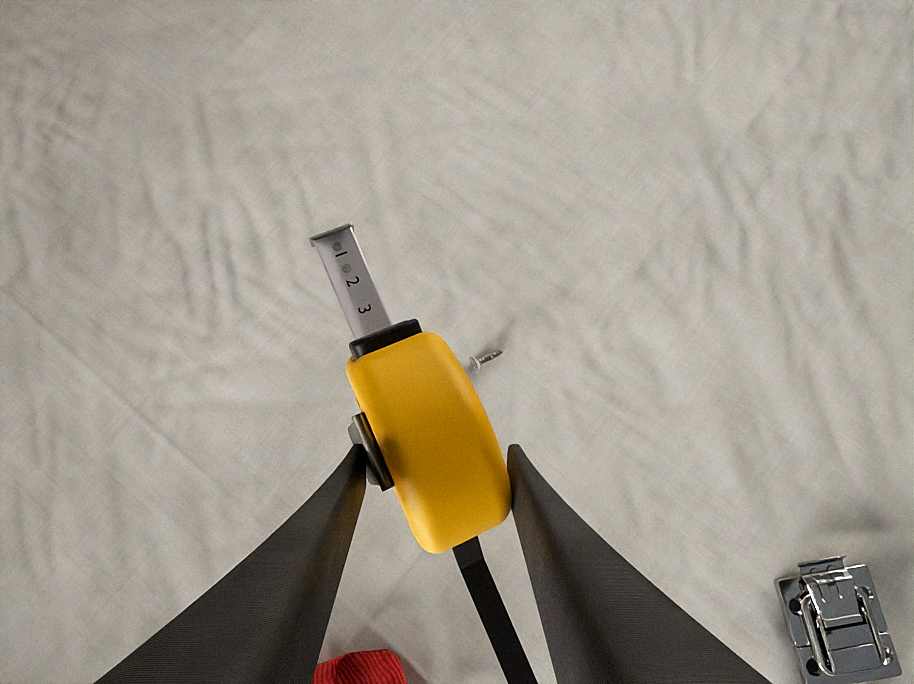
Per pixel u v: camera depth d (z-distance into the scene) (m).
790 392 0.344
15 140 0.413
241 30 0.425
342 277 0.187
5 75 0.427
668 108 0.392
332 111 0.405
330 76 0.412
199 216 0.392
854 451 0.335
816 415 0.340
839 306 0.355
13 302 0.384
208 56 0.421
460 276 0.372
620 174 0.383
